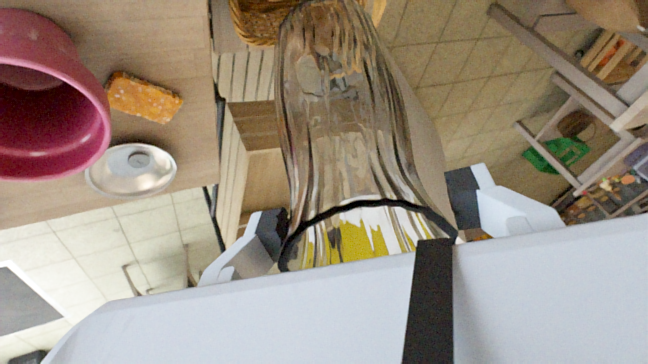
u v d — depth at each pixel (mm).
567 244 84
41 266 2069
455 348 75
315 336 88
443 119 2595
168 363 97
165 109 494
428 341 70
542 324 73
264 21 781
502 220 117
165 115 501
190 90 503
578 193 2710
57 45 332
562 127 2826
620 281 74
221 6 752
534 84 2733
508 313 77
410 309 79
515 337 72
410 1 1682
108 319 120
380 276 96
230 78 1480
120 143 524
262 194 1317
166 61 456
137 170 574
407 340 71
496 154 3467
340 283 98
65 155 383
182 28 433
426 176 1666
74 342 115
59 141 385
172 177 587
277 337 92
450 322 72
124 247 2244
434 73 2156
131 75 452
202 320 105
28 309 2329
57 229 1895
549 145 3842
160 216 2154
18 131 376
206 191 1397
